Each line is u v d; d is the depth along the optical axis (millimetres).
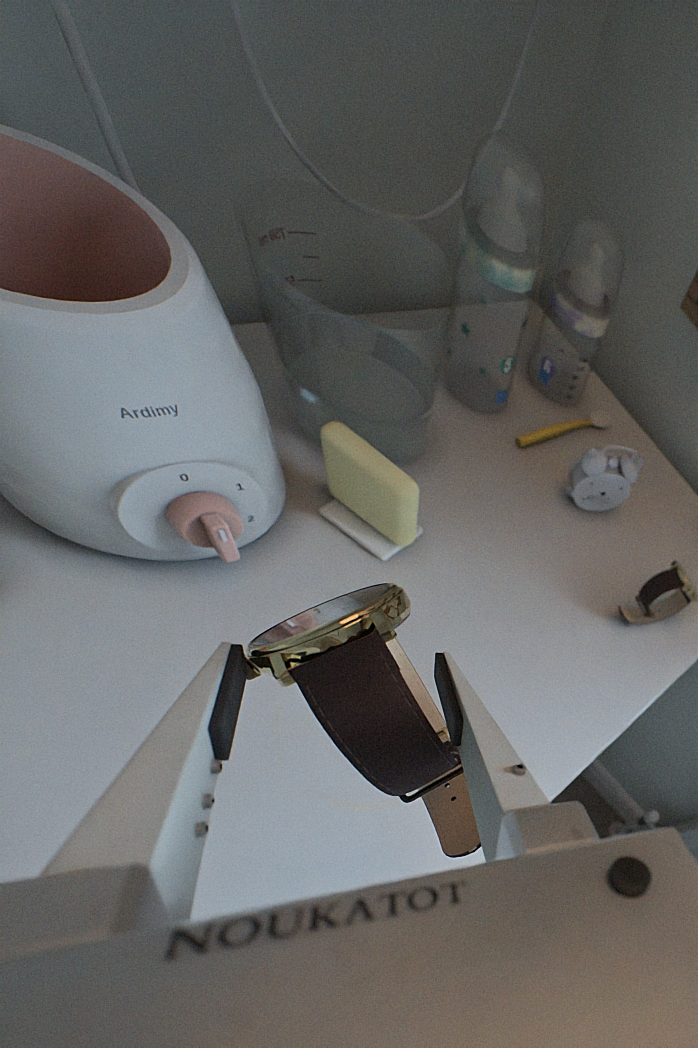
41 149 203
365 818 299
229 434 255
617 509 506
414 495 325
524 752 364
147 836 62
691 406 555
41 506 246
